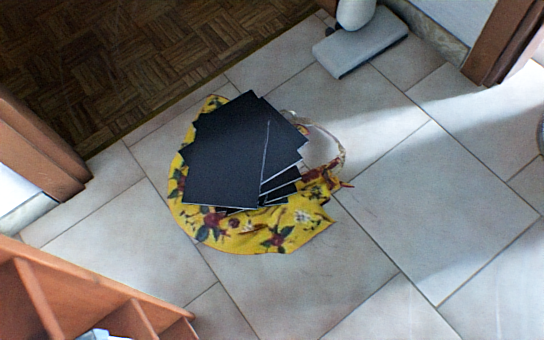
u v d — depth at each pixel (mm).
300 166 1053
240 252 971
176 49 1242
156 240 1004
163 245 998
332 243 966
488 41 986
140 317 574
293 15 1258
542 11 862
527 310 874
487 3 943
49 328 326
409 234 960
